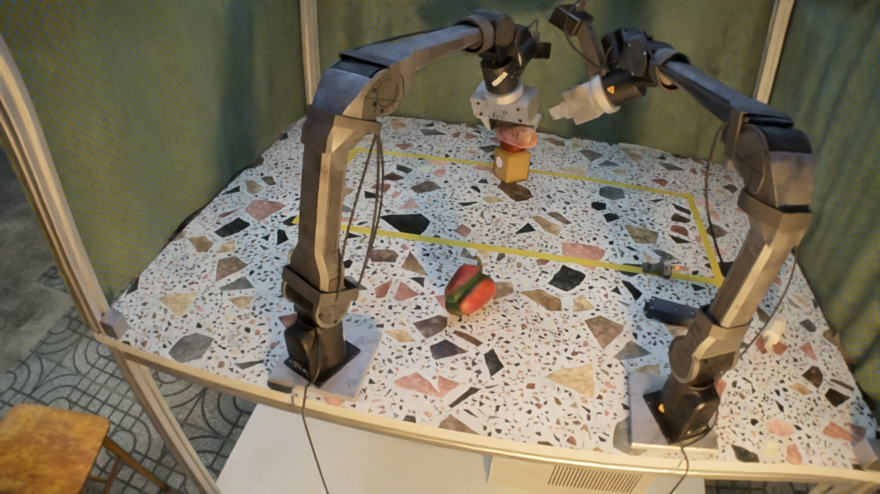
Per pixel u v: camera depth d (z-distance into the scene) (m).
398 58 0.579
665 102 1.367
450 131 1.480
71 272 0.681
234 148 1.227
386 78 0.567
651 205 1.181
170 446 1.006
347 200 1.148
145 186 0.899
